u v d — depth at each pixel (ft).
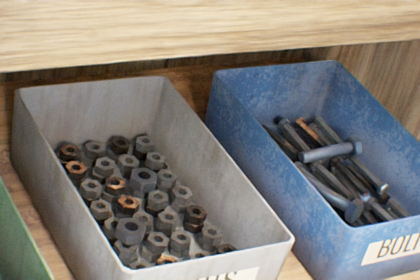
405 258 2.982
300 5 1.854
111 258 2.479
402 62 4.573
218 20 1.785
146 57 1.759
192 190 3.086
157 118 3.236
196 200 3.071
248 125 3.126
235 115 3.185
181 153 3.125
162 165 3.124
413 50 4.560
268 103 3.468
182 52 1.790
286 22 1.863
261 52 4.127
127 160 3.104
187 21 1.754
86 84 3.059
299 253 2.978
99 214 2.865
